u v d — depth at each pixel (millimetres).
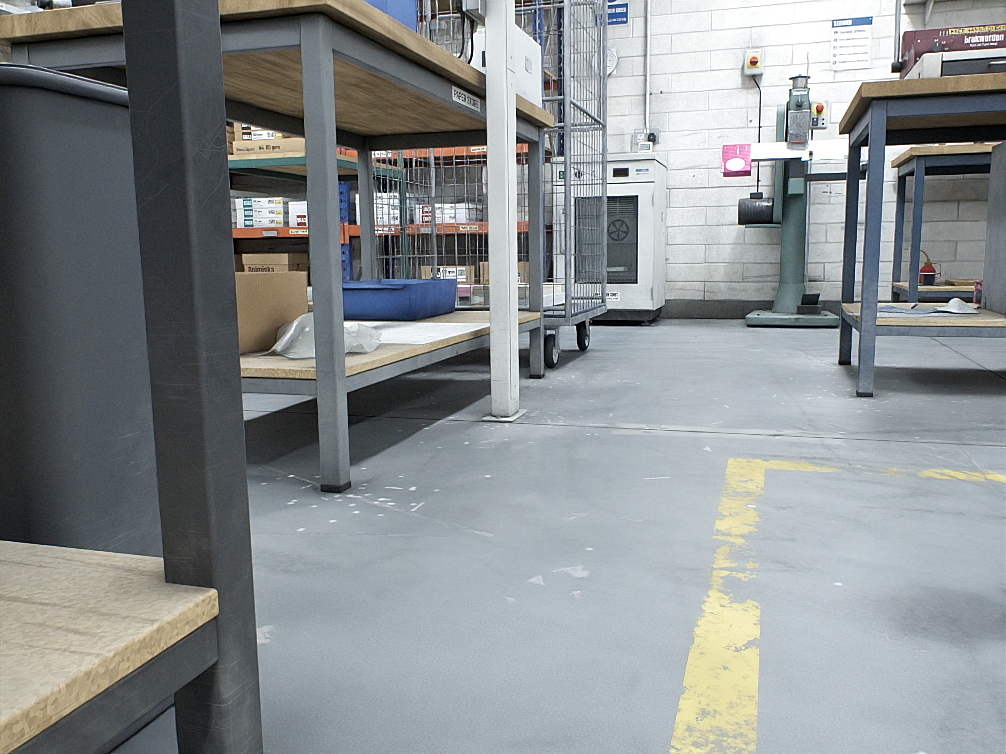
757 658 886
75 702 416
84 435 692
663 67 5034
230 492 530
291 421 2177
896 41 2667
